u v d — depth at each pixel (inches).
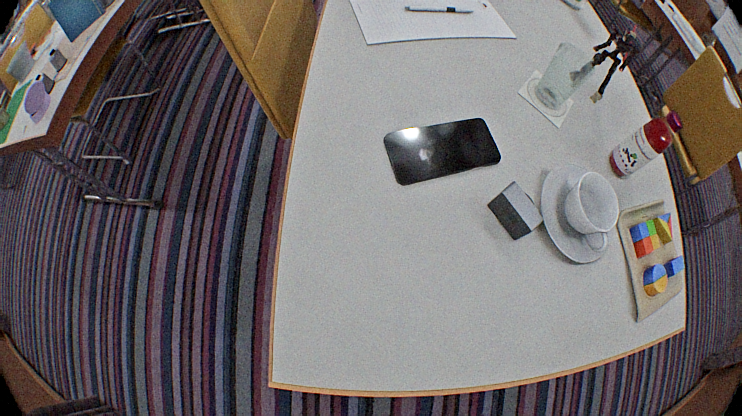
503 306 13.43
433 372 12.34
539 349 12.75
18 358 22.22
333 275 13.55
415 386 12.10
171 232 42.13
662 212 15.37
